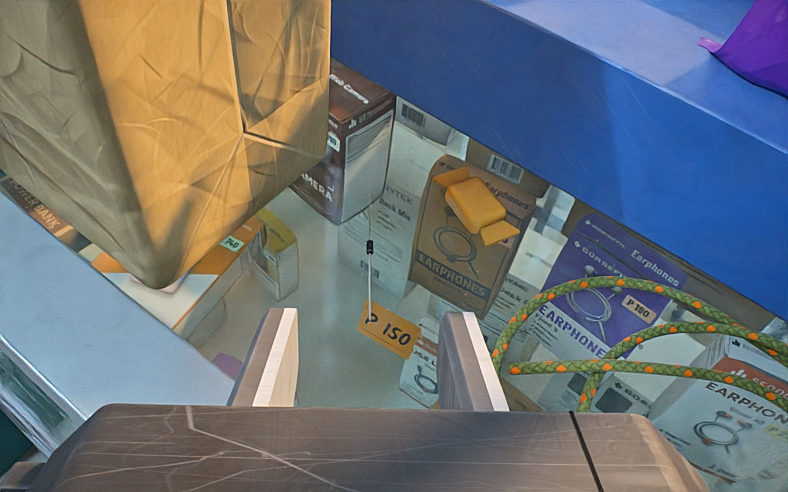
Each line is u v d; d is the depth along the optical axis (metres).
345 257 0.802
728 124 0.190
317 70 0.212
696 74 0.309
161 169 0.172
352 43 0.276
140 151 0.161
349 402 0.695
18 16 0.139
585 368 0.197
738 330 0.211
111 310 0.208
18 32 0.144
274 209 0.857
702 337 0.796
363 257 0.772
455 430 0.100
